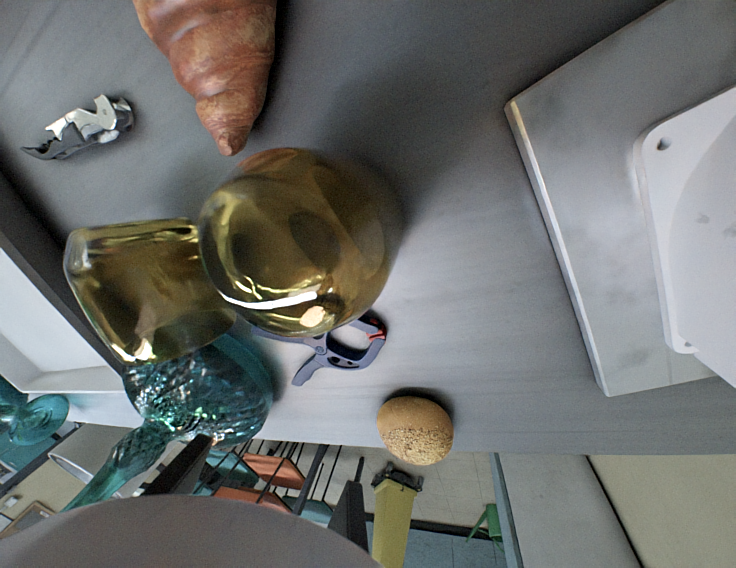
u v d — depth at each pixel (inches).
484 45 3.79
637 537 22.47
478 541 86.34
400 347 7.43
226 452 62.89
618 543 23.77
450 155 4.68
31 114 6.27
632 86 3.28
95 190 7.11
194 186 6.28
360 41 4.11
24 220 7.98
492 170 4.64
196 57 3.65
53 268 8.48
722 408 5.96
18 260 7.57
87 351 12.53
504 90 4.01
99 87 5.50
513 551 26.84
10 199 7.72
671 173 3.50
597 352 5.48
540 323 5.99
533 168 4.11
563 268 5.00
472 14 3.63
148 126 5.73
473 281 5.85
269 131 5.20
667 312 4.52
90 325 9.16
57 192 7.52
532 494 29.94
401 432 7.58
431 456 7.58
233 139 4.64
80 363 13.60
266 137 5.27
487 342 6.63
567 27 3.46
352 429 10.36
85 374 13.23
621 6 3.20
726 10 2.65
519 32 3.61
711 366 4.60
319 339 7.49
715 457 13.42
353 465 87.21
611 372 5.65
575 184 4.04
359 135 4.86
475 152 4.56
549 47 3.62
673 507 17.30
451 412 8.38
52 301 8.21
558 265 5.22
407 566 86.12
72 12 4.76
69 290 8.80
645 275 4.46
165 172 6.26
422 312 6.62
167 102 5.35
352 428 10.32
